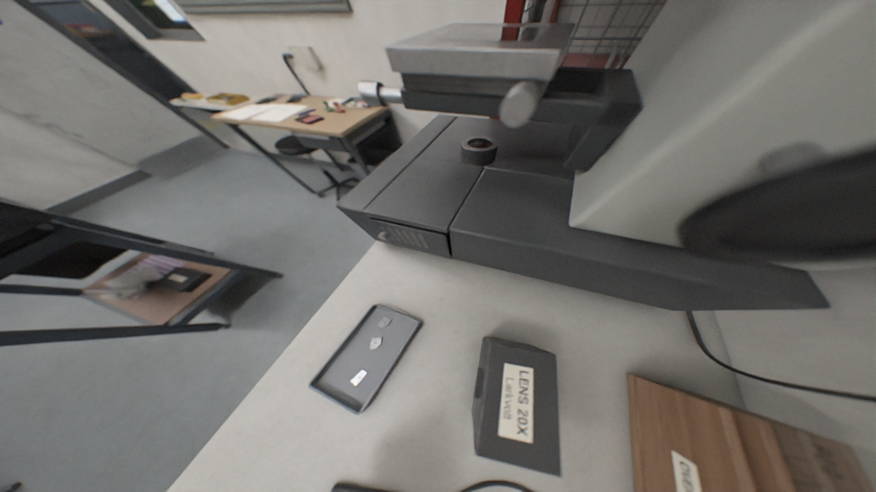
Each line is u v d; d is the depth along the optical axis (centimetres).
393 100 20.2
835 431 17.7
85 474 75.5
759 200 7.1
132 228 153.9
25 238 84.6
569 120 17.1
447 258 36.3
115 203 172.8
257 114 104.2
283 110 106.4
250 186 182.3
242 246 140.2
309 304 113.3
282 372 26.2
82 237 58.9
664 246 20.0
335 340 28.4
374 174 28.8
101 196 175.7
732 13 10.1
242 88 132.2
